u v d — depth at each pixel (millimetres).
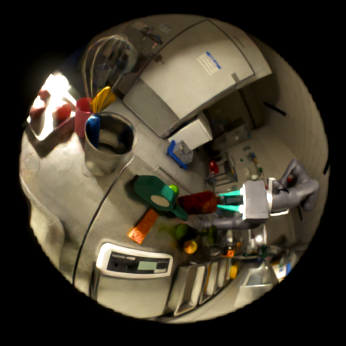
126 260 161
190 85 1099
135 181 272
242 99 2651
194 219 475
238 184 2539
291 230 1696
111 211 222
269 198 201
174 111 1459
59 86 128
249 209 226
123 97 1436
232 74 818
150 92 1269
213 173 3202
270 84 1139
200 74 950
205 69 880
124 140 243
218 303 183
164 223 336
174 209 303
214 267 381
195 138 1895
